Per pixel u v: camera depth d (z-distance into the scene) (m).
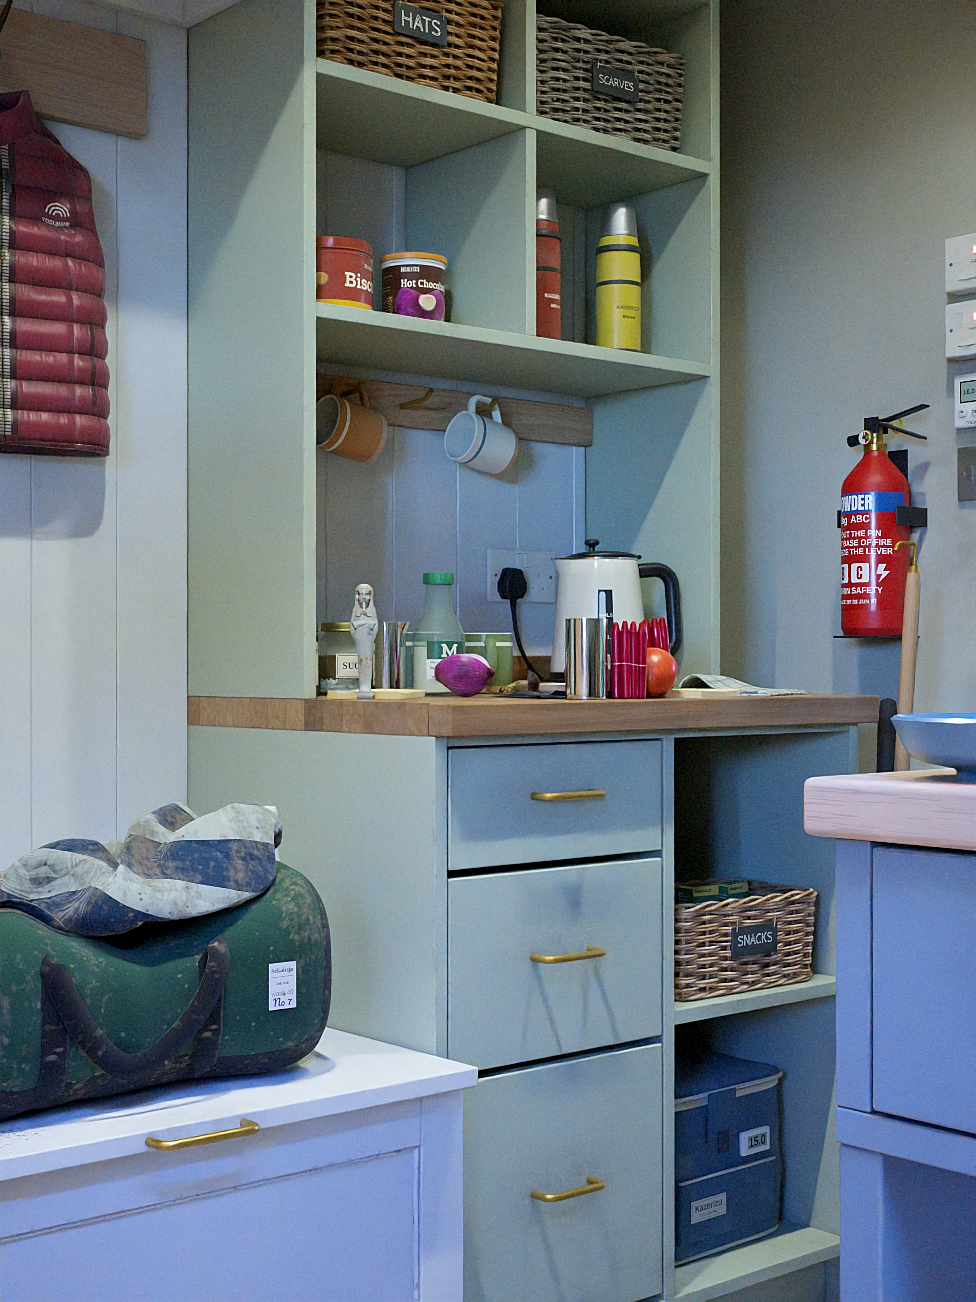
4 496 2.364
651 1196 2.354
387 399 2.754
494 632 2.916
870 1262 0.724
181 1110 1.852
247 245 2.429
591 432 3.036
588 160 2.756
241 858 1.956
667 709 2.333
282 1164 1.913
